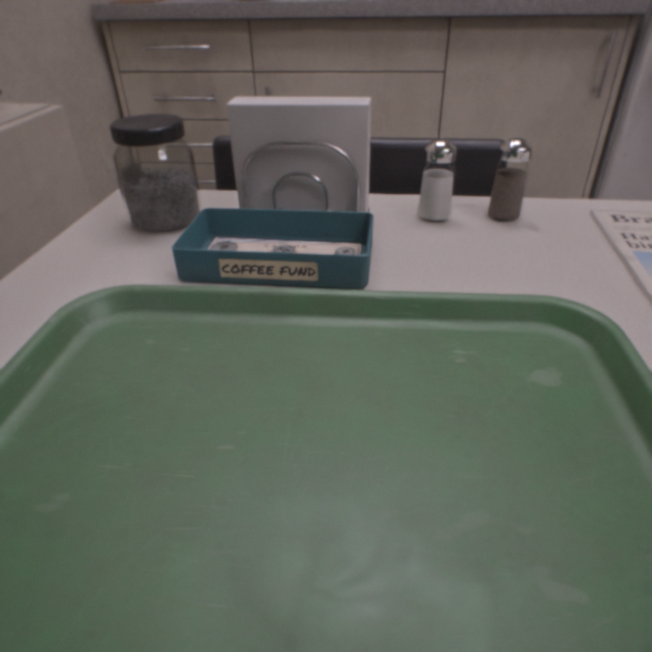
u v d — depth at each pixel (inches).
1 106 30.15
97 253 21.04
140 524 10.47
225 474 11.48
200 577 9.53
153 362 14.84
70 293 18.42
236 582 9.44
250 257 17.96
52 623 8.90
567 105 60.80
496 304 16.05
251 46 61.48
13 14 48.40
